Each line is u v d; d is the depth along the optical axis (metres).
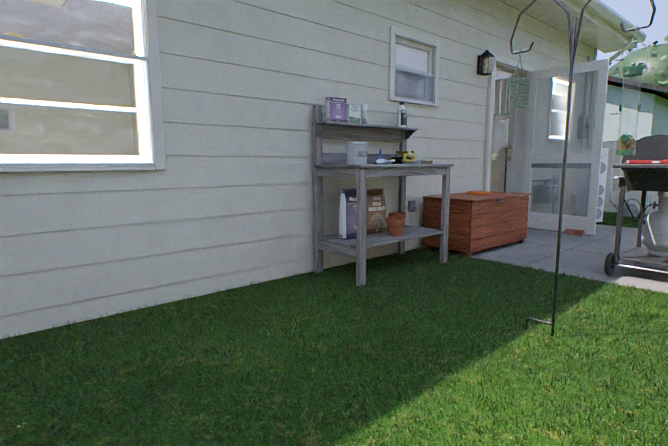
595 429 1.358
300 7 3.080
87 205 2.306
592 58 6.892
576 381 1.672
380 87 3.709
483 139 4.928
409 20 3.871
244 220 2.958
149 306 2.546
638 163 2.925
